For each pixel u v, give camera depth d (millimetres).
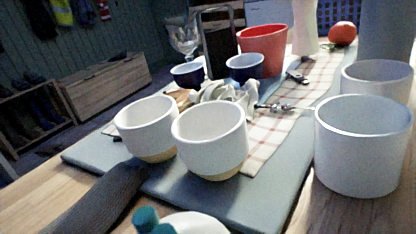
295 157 329
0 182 2171
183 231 121
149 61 3967
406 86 332
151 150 342
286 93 487
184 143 274
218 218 273
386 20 388
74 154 446
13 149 2383
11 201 393
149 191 331
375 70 398
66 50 2963
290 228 262
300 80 506
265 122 413
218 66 592
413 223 241
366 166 250
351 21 1203
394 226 242
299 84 510
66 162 459
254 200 282
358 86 347
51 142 2633
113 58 3124
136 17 3663
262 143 365
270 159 335
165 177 345
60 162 463
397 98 338
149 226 117
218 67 593
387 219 250
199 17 542
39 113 2672
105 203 333
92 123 2838
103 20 3223
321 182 305
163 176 347
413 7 373
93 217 318
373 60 393
